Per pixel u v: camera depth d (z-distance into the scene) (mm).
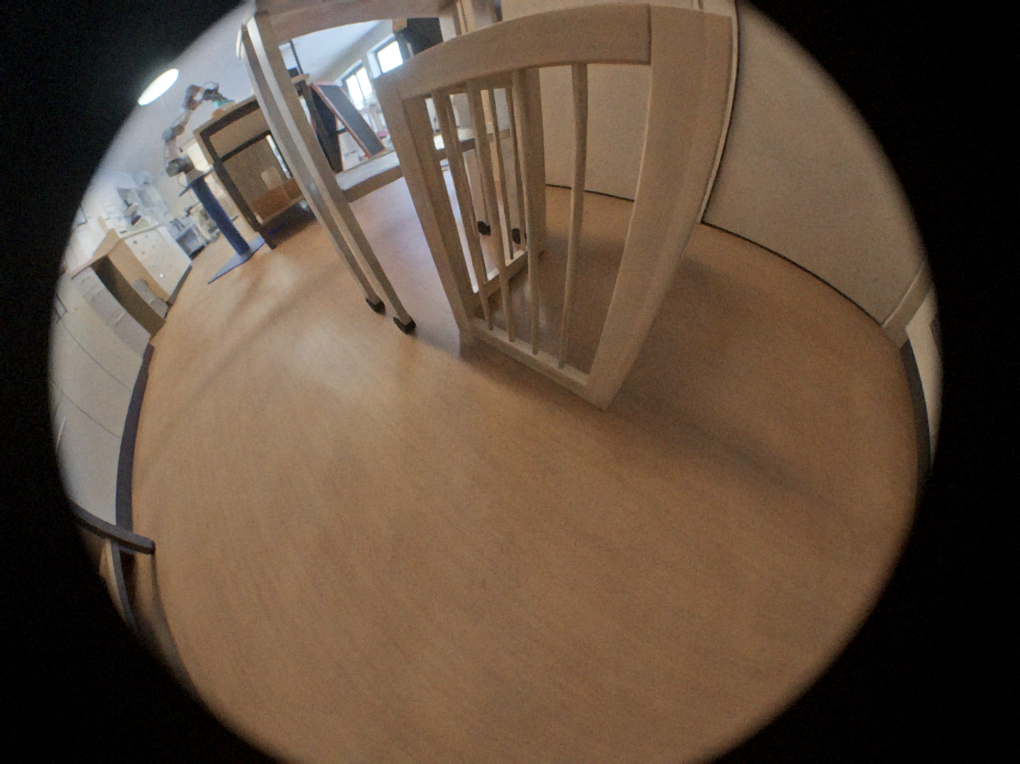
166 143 445
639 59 66
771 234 456
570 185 799
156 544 252
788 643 97
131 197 1271
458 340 446
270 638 189
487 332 400
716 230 566
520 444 324
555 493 282
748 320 374
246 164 1345
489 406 362
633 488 268
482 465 315
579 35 70
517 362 399
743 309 391
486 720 140
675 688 125
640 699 129
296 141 201
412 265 632
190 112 450
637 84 416
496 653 189
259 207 997
